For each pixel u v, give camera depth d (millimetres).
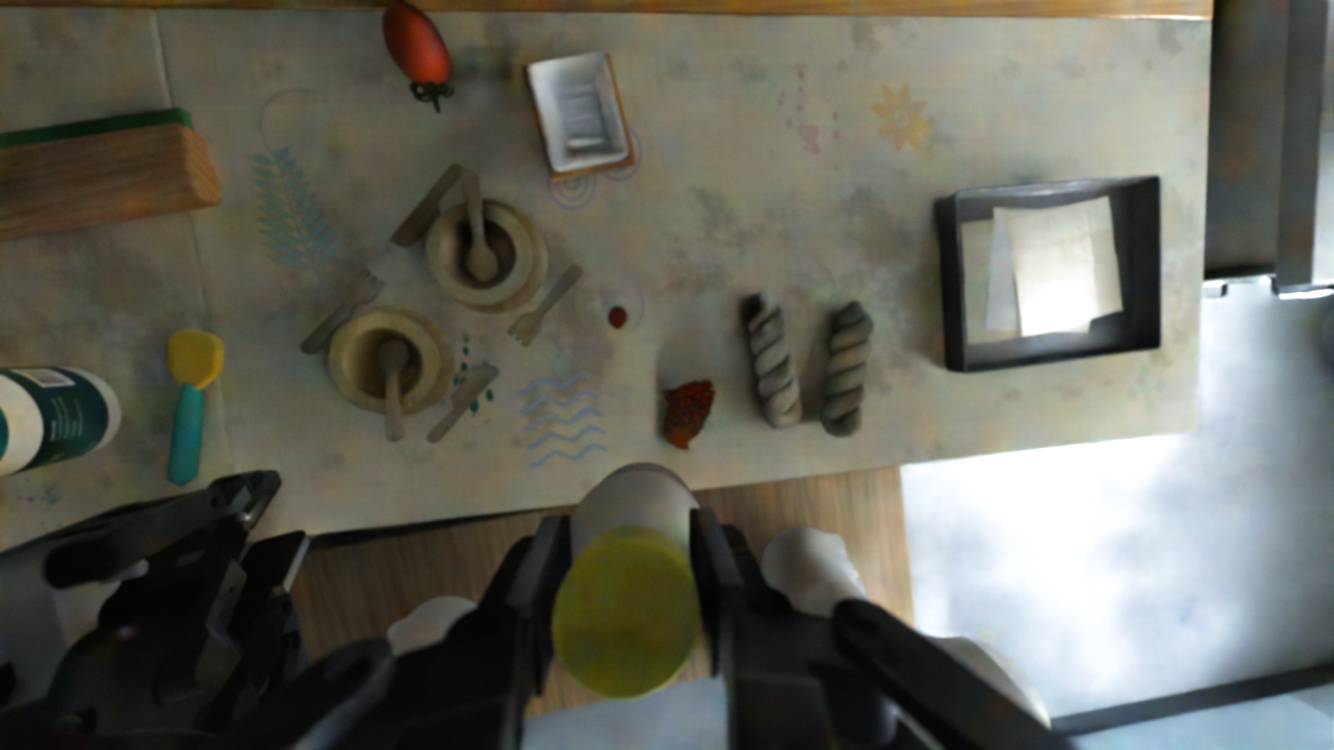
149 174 405
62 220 404
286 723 54
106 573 109
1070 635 1649
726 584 83
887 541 770
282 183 449
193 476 452
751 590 78
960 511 1548
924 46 519
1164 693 1726
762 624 71
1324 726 1508
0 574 99
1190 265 588
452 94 450
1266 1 592
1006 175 545
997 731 53
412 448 486
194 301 449
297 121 446
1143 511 1643
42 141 407
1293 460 1708
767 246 516
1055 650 1646
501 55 464
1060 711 1672
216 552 150
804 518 748
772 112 504
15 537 447
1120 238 569
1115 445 1604
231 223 447
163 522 129
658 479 144
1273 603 1755
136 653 114
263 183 447
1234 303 1615
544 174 479
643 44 481
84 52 420
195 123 436
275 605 178
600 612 90
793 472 544
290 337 462
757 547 742
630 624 89
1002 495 1563
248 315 456
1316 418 1705
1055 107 546
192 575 142
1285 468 1707
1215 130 653
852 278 532
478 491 499
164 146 411
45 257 430
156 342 447
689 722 1489
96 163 404
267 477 194
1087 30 542
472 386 482
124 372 446
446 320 480
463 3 456
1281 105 586
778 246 518
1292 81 569
